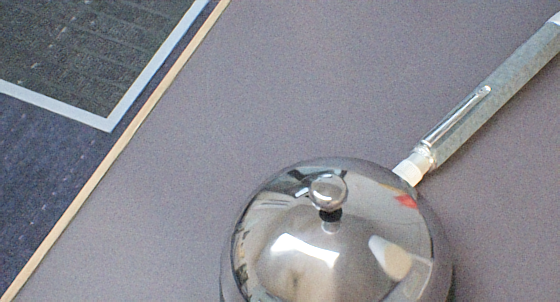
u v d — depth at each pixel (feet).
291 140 1.416
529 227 1.306
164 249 1.329
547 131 1.391
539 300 1.245
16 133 5.318
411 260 1.139
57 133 5.296
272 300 1.132
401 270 1.130
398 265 1.131
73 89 5.444
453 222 1.318
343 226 1.132
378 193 1.172
